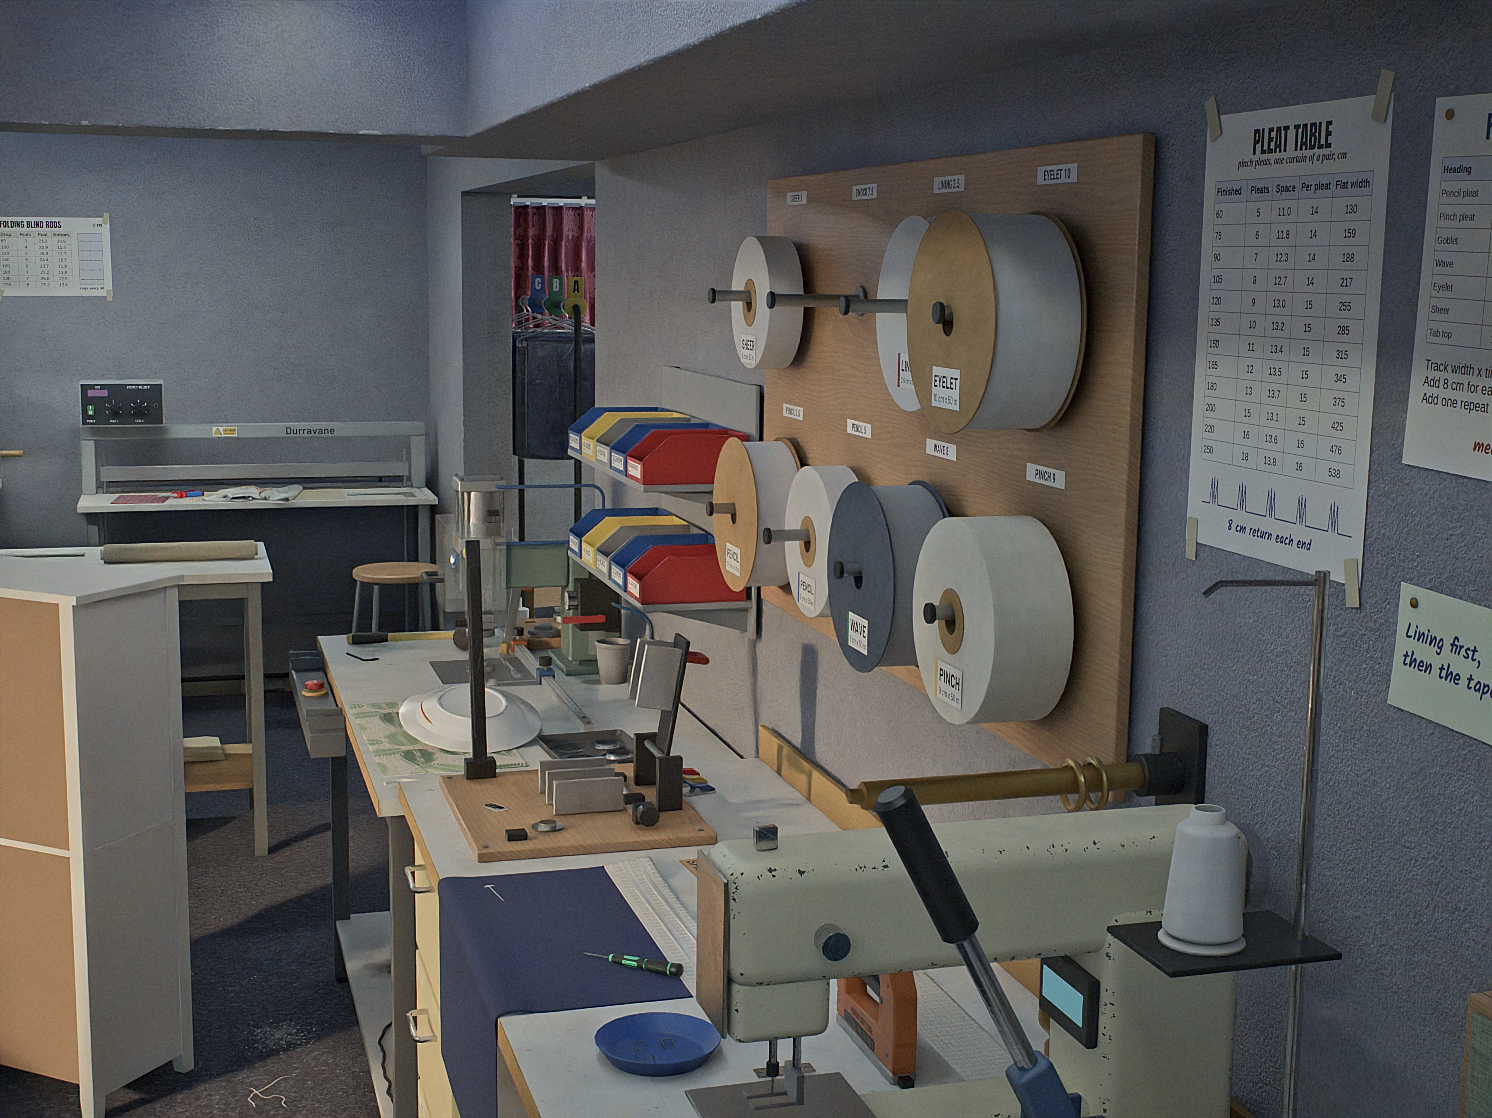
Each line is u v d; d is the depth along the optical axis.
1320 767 1.696
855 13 1.796
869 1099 1.695
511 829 2.764
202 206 7.305
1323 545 1.678
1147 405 1.978
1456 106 1.487
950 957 1.618
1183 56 1.886
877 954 1.595
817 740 3.056
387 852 5.611
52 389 7.248
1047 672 2.063
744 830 2.875
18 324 7.177
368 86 3.625
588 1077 1.997
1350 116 1.621
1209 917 1.530
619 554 3.495
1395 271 1.569
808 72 2.355
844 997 2.122
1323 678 1.539
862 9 1.767
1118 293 1.969
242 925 4.982
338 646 4.387
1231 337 1.815
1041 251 2.008
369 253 7.516
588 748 3.485
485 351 6.772
